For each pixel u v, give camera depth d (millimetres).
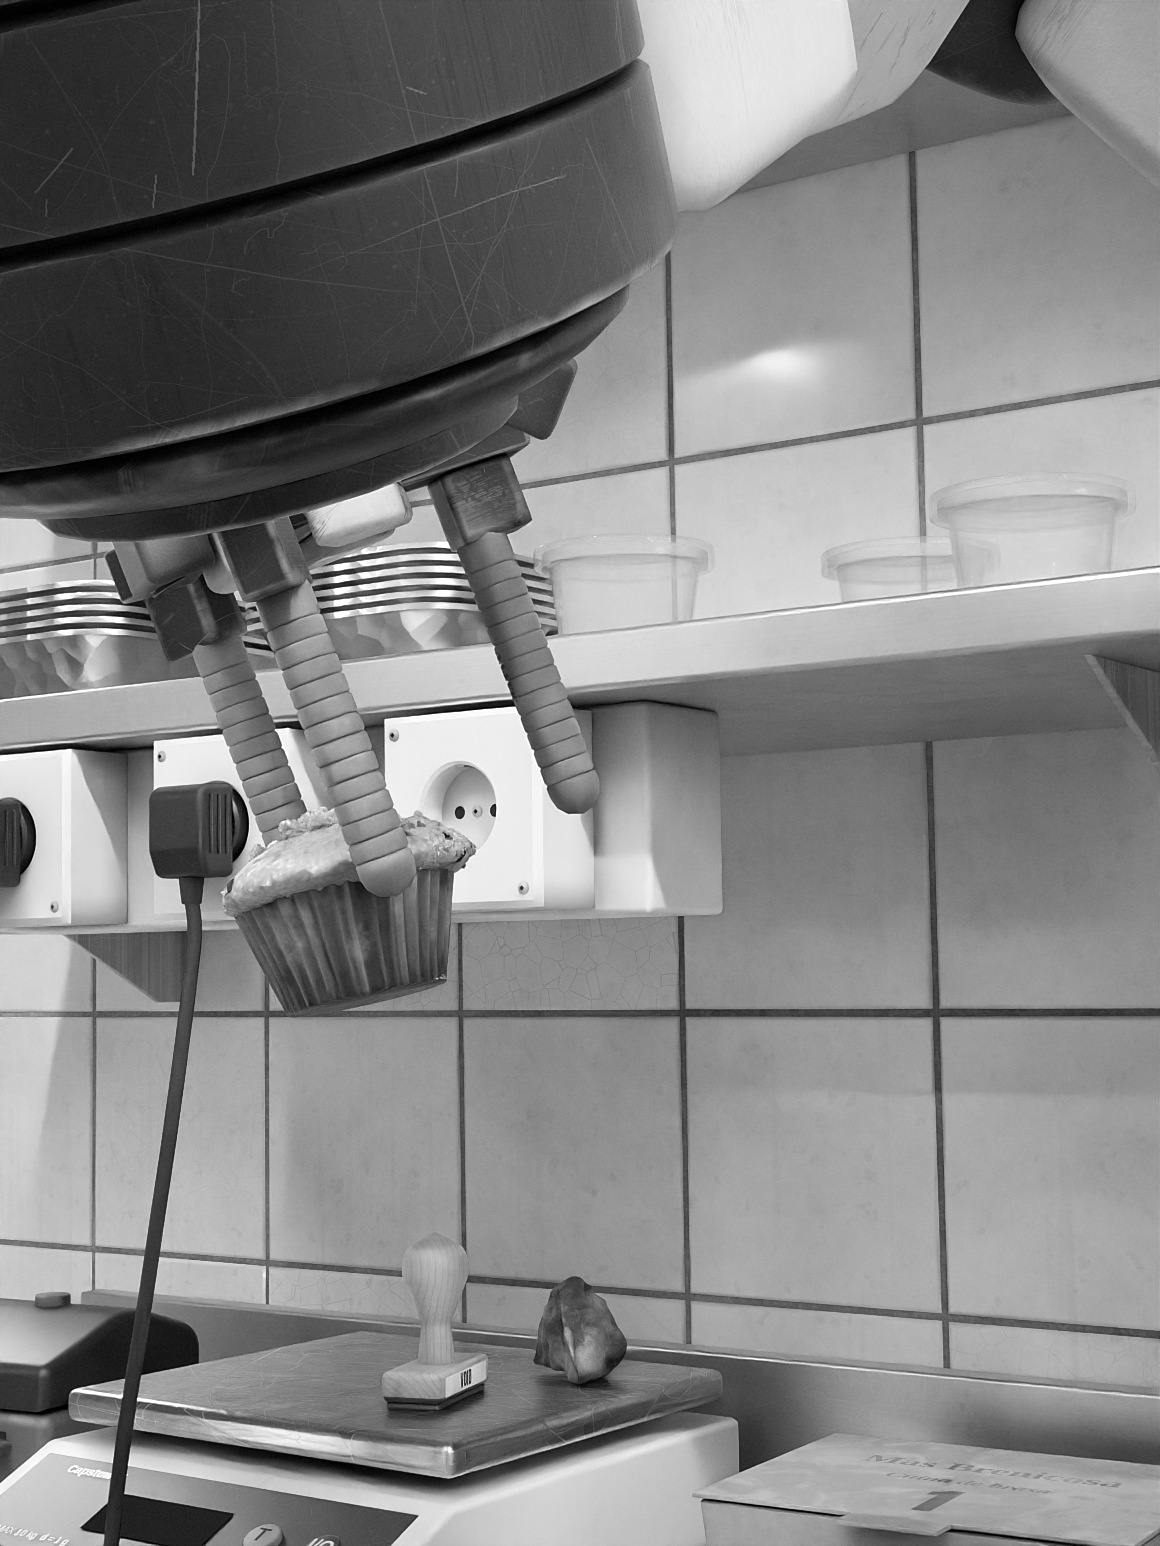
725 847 1244
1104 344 1137
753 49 295
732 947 1238
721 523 1258
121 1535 1023
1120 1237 1105
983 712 1039
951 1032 1161
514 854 950
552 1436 1041
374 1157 1370
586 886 970
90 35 215
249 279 226
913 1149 1171
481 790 980
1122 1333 1103
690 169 282
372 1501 995
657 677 916
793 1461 1040
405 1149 1357
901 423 1200
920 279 1197
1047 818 1139
